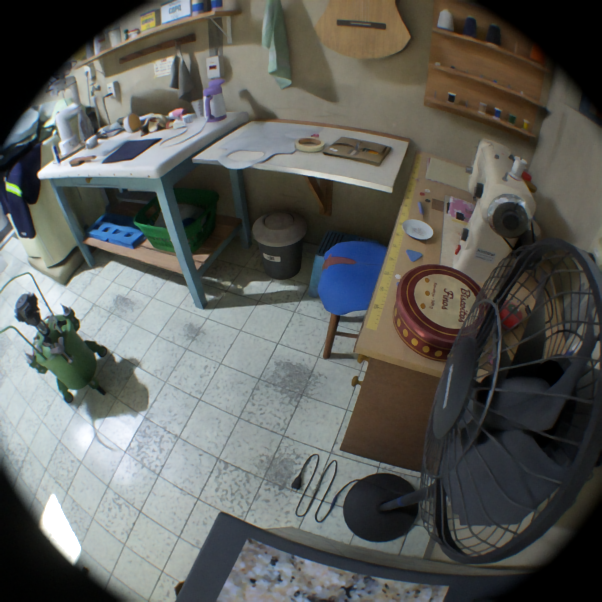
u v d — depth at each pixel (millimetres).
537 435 261
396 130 1142
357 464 1118
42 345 972
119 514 905
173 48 1054
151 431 1170
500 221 515
